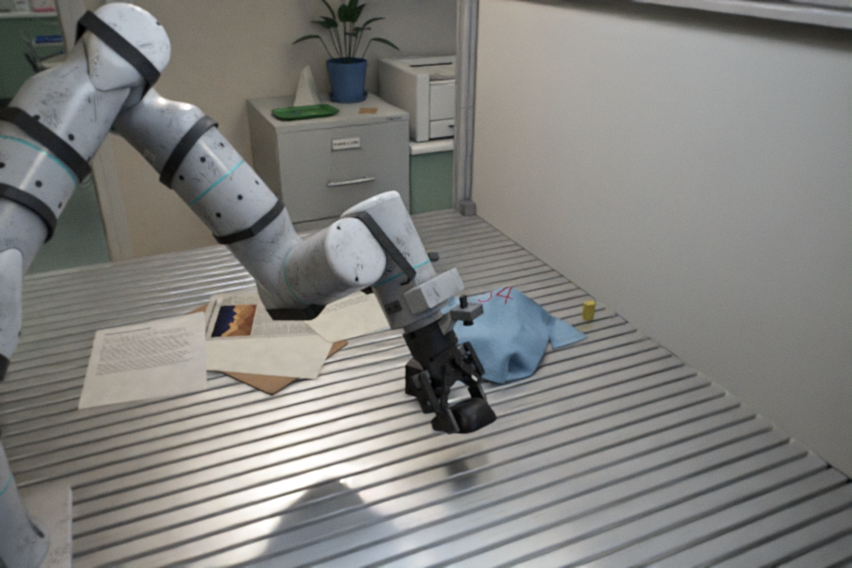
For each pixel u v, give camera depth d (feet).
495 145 6.142
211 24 8.067
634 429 3.837
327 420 3.910
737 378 4.056
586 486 3.444
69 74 2.692
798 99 3.377
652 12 4.148
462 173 6.623
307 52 8.635
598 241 5.032
